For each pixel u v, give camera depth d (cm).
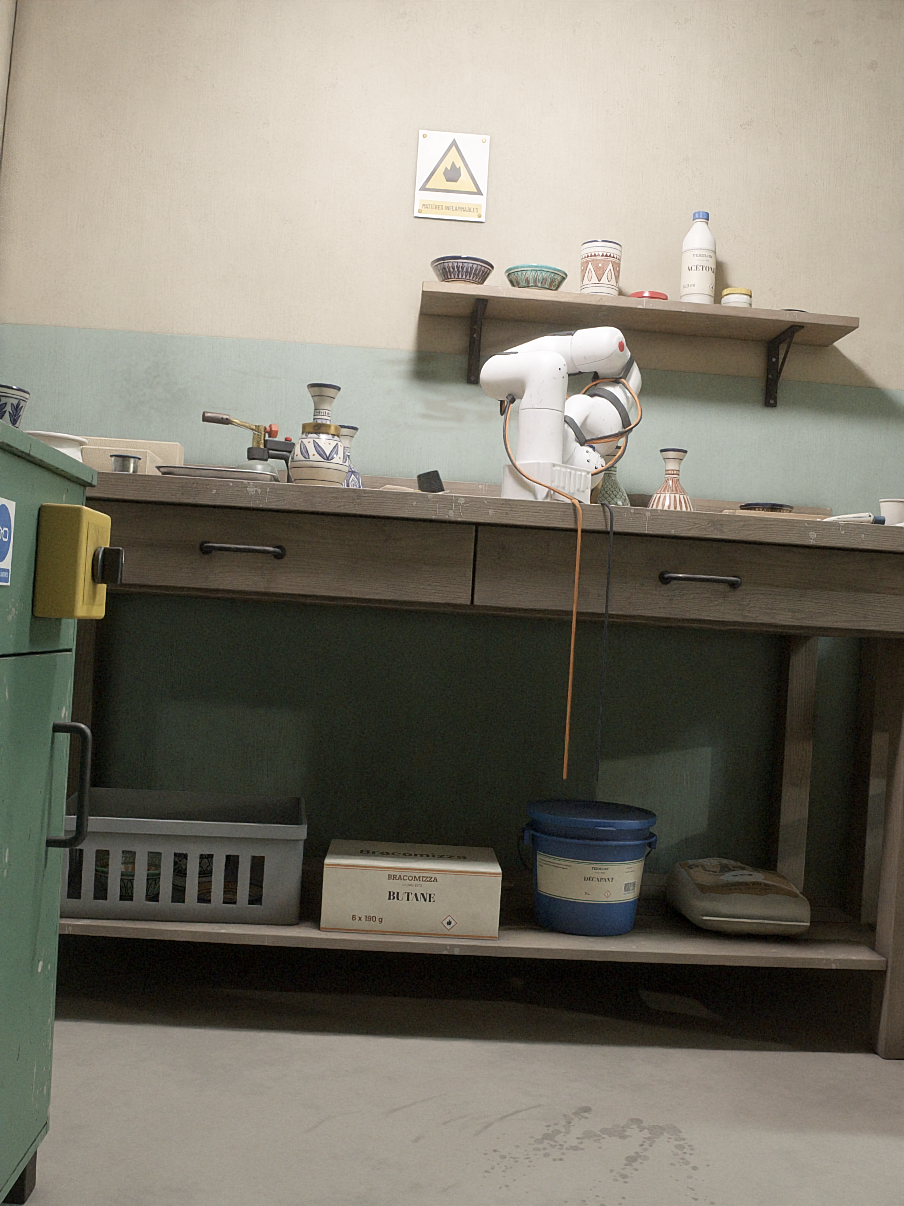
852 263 243.5
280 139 237.0
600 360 210.7
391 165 238.2
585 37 241.0
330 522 173.2
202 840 177.7
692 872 201.1
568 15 240.8
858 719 240.0
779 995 209.6
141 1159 131.3
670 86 241.8
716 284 241.7
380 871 178.1
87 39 235.1
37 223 234.0
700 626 185.6
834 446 242.2
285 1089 154.5
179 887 194.6
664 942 183.0
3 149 233.8
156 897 189.5
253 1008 186.1
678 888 198.2
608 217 240.6
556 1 240.7
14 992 108.8
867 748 234.5
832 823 241.0
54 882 121.2
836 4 244.2
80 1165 128.7
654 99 241.6
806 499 241.7
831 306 243.0
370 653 236.1
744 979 218.7
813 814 240.8
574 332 214.2
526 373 197.1
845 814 241.1
